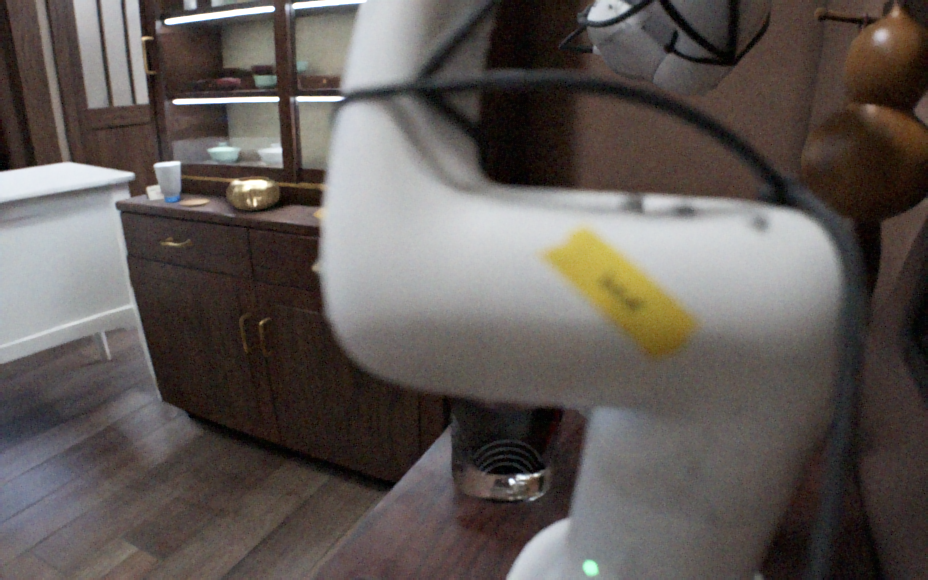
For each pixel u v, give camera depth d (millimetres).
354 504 1401
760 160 166
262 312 1318
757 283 147
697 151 1195
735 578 190
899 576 305
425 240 160
